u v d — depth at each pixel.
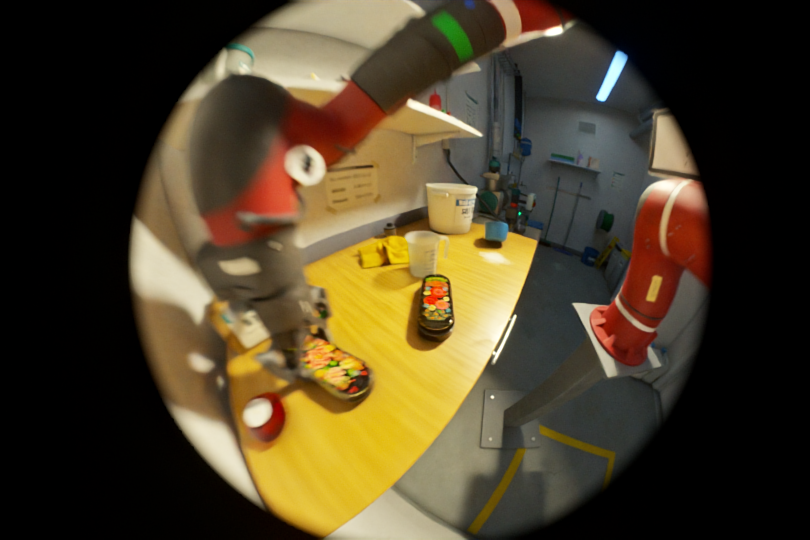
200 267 0.069
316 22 0.140
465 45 0.095
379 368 0.229
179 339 0.101
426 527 0.176
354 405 0.176
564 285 1.761
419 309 0.300
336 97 0.137
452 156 0.929
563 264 2.204
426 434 0.148
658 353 0.500
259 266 0.098
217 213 0.064
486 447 0.573
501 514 0.241
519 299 1.612
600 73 0.607
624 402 0.499
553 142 1.997
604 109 1.151
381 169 0.609
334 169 0.469
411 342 0.272
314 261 0.502
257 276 0.099
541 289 1.727
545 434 0.561
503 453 0.532
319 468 0.095
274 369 0.124
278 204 0.099
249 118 0.051
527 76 1.282
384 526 0.122
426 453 0.580
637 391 0.503
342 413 0.163
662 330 0.516
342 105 0.141
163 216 0.113
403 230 0.728
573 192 2.132
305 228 0.467
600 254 2.143
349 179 0.525
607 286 1.660
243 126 0.050
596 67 0.563
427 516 0.257
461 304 0.350
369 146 0.529
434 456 0.565
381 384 0.207
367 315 0.323
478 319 0.313
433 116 0.382
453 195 0.595
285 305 0.129
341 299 0.360
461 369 0.227
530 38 0.615
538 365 0.976
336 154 0.168
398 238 0.599
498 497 0.326
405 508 0.260
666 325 0.488
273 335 0.134
